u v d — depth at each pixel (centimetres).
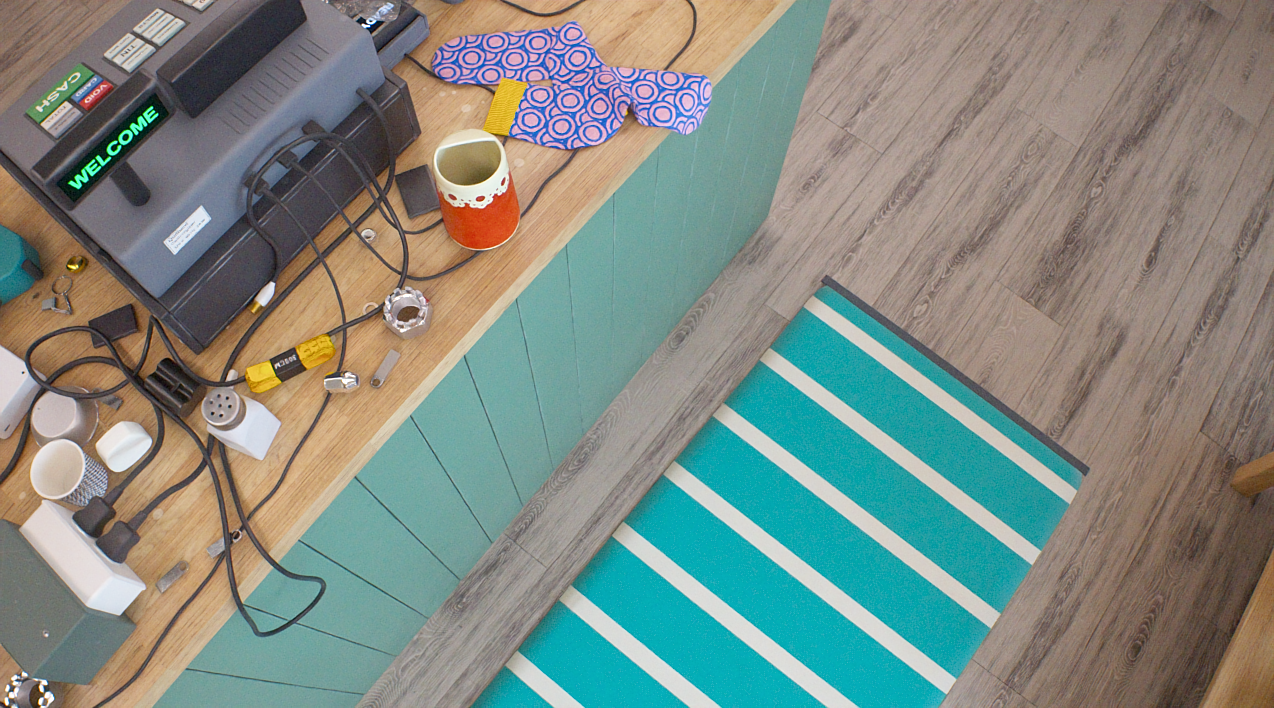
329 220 103.8
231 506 92.5
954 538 184.6
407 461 115.7
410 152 108.6
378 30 108.7
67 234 103.9
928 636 177.2
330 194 100.9
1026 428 193.6
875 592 180.4
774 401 194.9
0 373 93.2
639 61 114.2
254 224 92.0
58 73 96.2
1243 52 236.9
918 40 232.9
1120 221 214.3
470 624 177.0
